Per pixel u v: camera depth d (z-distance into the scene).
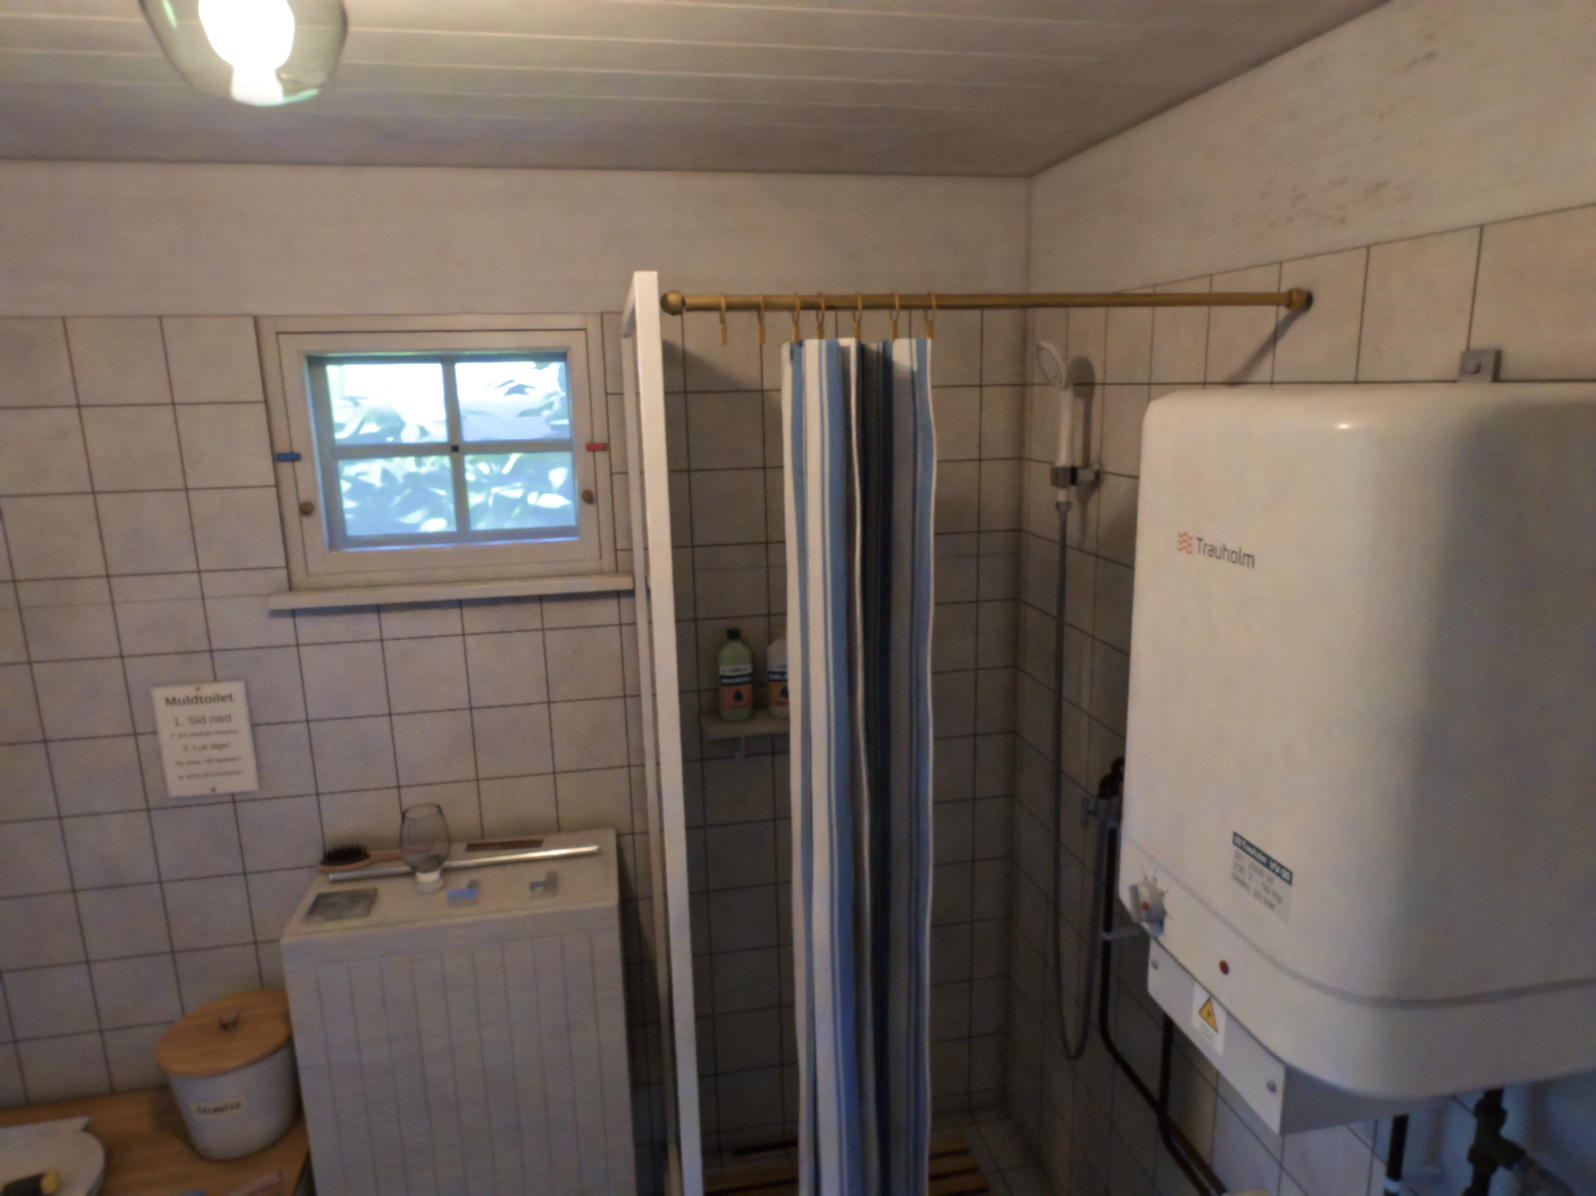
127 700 1.850
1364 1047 0.748
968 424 2.049
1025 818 2.184
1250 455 0.780
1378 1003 0.737
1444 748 0.690
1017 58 1.240
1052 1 1.055
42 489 1.752
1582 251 0.877
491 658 1.962
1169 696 0.917
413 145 1.613
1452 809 0.701
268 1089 1.812
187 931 1.958
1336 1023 0.756
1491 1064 0.755
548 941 1.765
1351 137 1.143
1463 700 0.683
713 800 2.112
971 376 2.029
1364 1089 0.755
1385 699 0.696
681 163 1.786
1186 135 1.457
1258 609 0.782
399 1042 1.751
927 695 1.174
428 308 1.818
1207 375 1.429
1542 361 0.920
